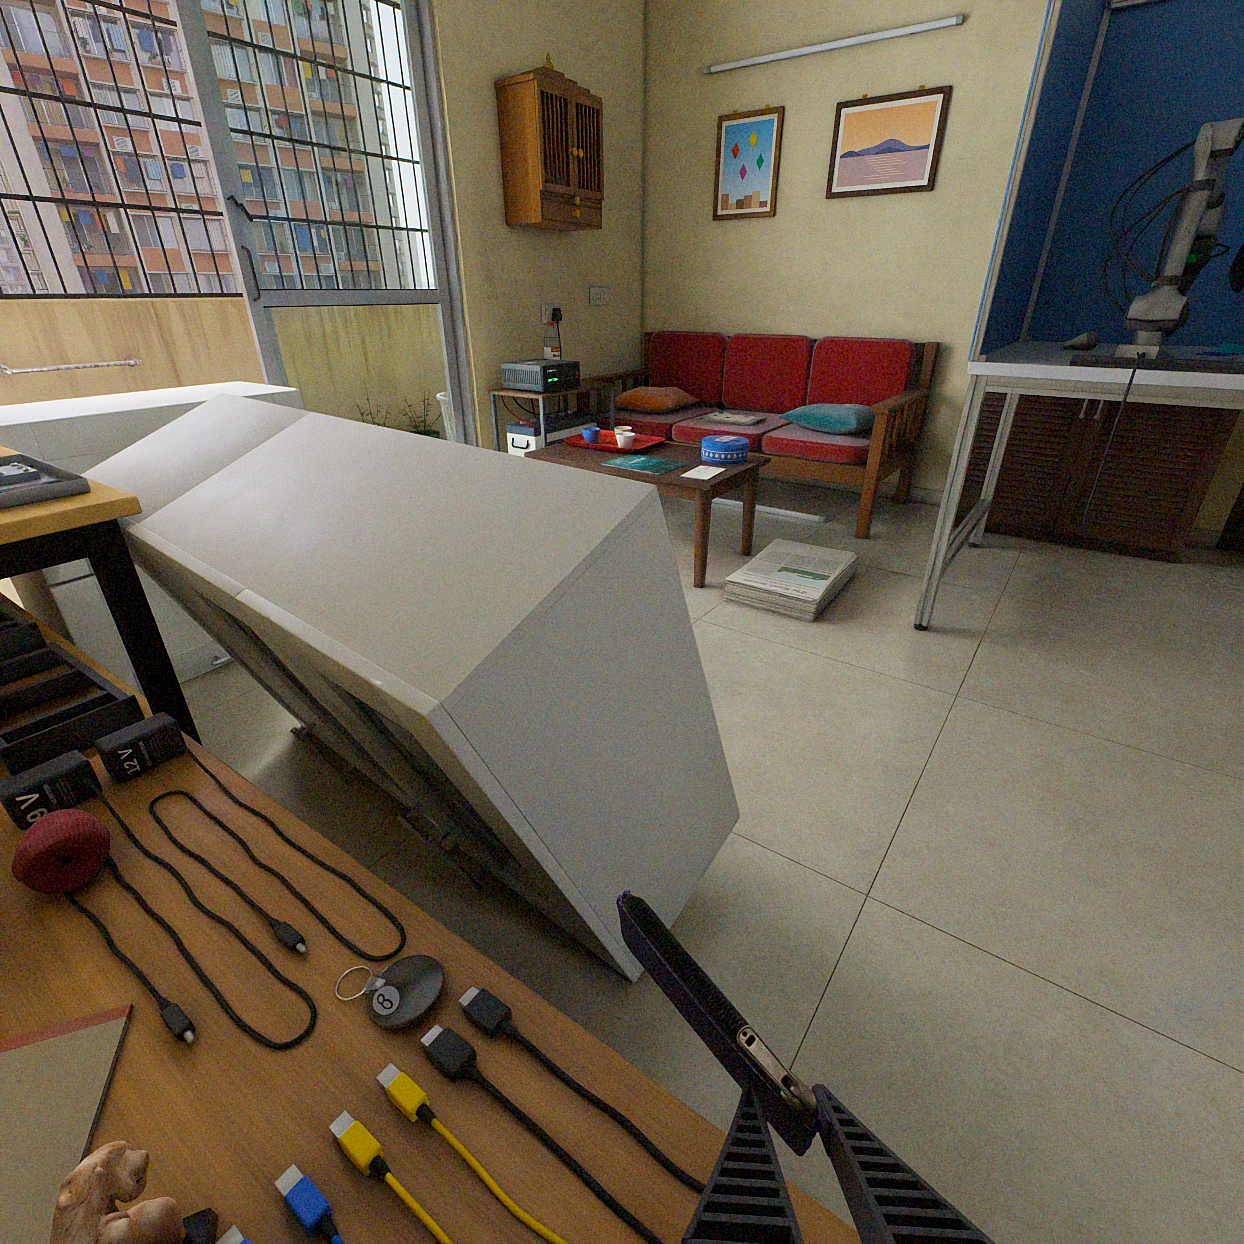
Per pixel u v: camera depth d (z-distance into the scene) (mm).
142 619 1061
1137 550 2780
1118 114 2178
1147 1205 816
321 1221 364
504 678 614
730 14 3171
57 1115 416
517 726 649
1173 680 1911
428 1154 401
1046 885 1254
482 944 1144
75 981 502
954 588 2504
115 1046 454
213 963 515
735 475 2413
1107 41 2130
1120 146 2203
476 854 1196
